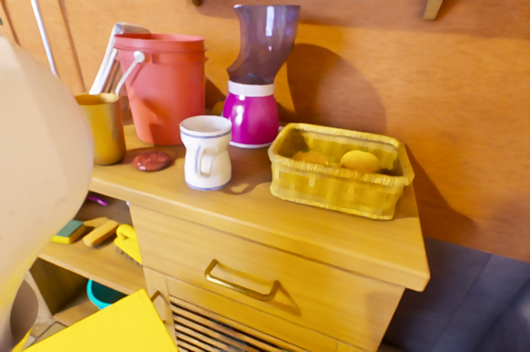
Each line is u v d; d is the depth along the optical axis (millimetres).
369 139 499
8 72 108
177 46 493
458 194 695
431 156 677
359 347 443
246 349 548
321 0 613
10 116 104
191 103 561
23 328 179
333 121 722
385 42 606
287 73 709
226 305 513
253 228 382
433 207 732
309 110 732
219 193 441
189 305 550
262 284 450
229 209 407
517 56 541
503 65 554
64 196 125
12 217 111
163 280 550
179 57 503
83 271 708
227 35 719
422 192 724
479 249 739
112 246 785
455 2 537
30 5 897
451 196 703
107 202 959
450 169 675
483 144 627
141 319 406
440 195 711
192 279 514
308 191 412
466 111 611
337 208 412
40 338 962
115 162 501
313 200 421
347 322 421
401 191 379
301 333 472
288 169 404
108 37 848
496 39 541
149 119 550
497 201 670
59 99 124
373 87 654
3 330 150
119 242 751
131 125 672
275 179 425
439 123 639
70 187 126
